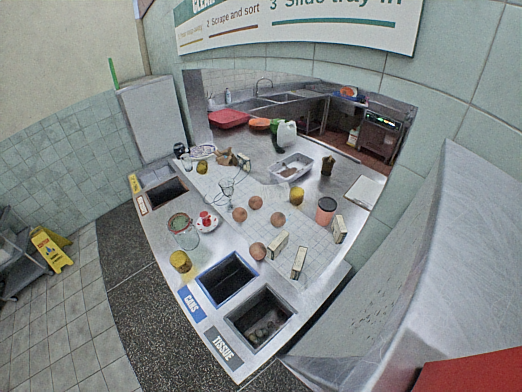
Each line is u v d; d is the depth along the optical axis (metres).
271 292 0.652
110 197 2.000
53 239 1.321
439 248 0.091
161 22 0.929
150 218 0.883
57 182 1.354
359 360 0.071
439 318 0.061
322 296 0.628
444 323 0.058
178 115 1.280
